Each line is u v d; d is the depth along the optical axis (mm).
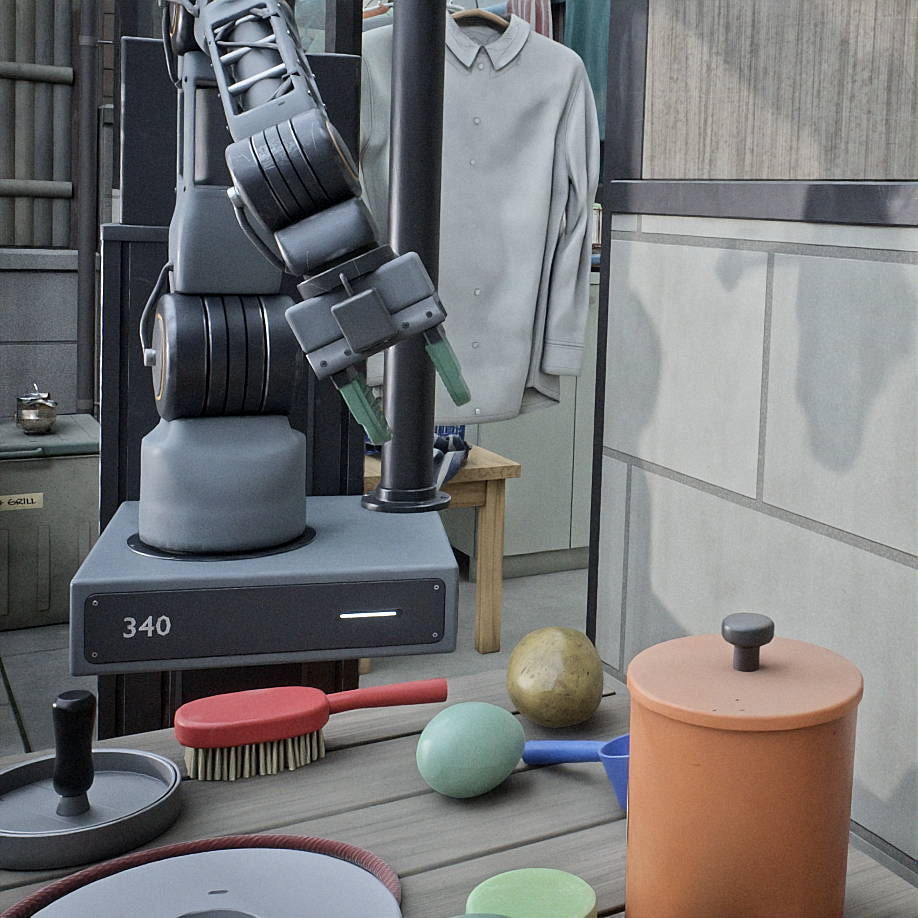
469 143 2345
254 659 1066
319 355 890
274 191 873
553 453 3560
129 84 1265
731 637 668
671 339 1093
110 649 1028
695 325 1062
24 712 2494
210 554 1105
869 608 883
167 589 1040
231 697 888
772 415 975
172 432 1102
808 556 939
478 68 2312
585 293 2473
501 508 2927
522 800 841
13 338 3400
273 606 1066
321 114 892
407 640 1103
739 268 1010
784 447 962
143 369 1285
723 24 1027
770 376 976
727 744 622
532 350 2432
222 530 1096
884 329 869
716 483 1037
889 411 866
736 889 628
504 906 664
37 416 2993
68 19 3435
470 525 3485
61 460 2965
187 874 548
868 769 884
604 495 1190
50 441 2957
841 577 908
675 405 1088
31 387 3433
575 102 2430
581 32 2681
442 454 2824
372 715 968
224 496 1096
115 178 3311
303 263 879
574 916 658
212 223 1115
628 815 676
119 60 3265
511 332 2394
